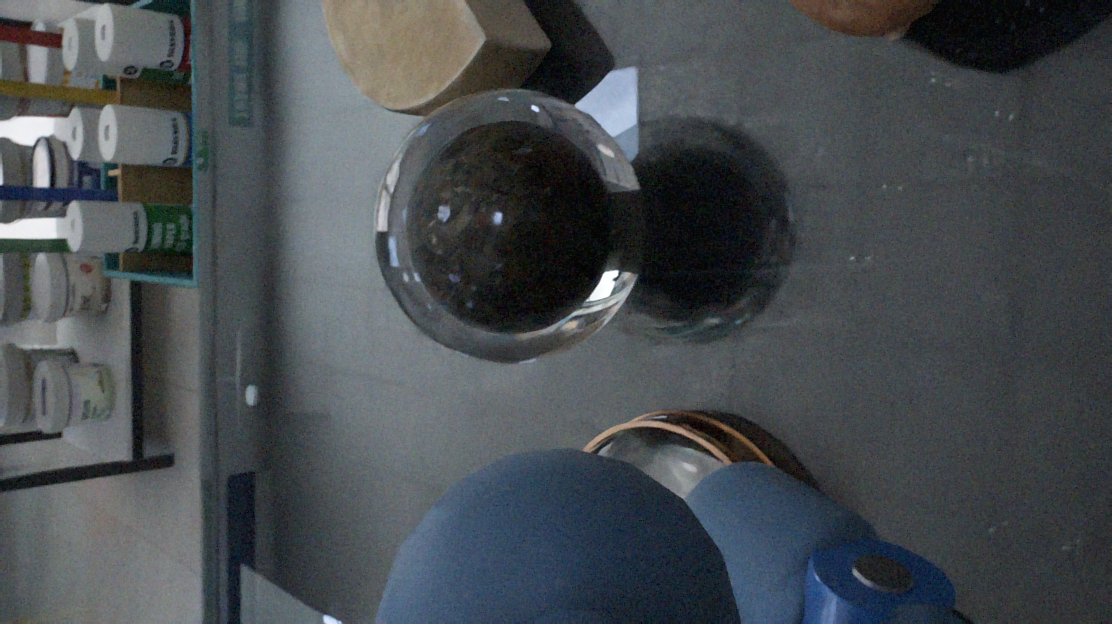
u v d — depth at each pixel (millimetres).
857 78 253
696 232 294
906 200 244
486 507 51
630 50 312
